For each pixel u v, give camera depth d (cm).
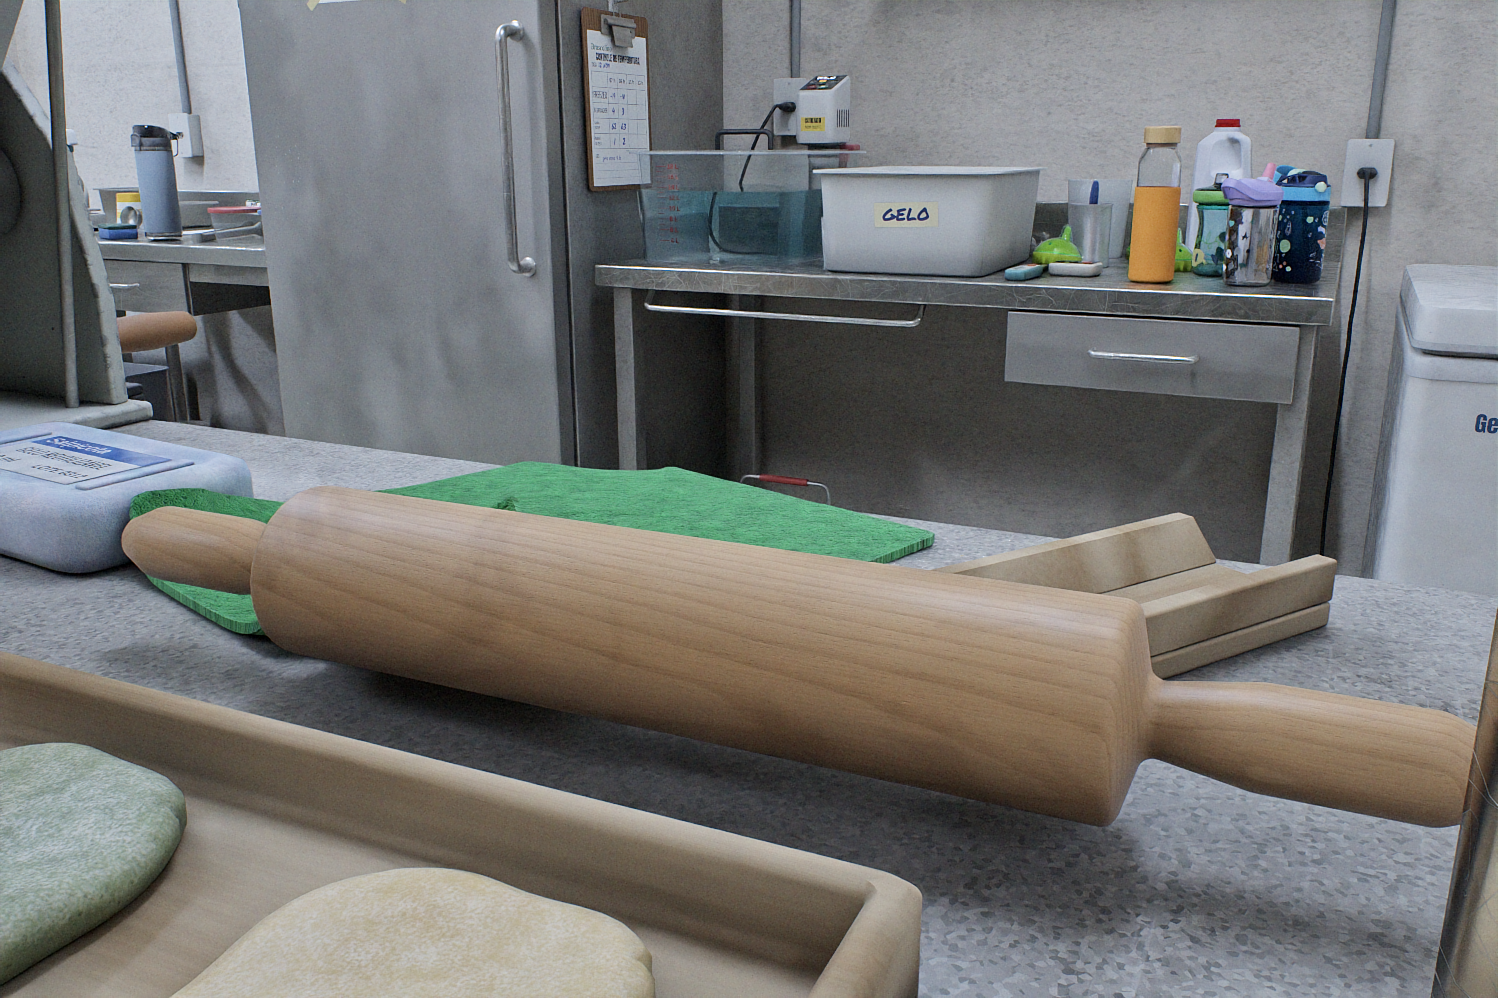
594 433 237.3
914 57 254.1
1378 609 46.7
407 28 219.0
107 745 33.5
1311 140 226.5
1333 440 226.1
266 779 31.0
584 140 223.0
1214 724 28.0
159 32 342.3
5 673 34.7
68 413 75.8
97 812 28.1
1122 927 27.8
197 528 41.0
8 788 29.4
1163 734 28.6
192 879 28.0
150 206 278.2
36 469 54.7
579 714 34.9
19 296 79.4
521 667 34.0
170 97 346.5
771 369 285.9
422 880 25.4
